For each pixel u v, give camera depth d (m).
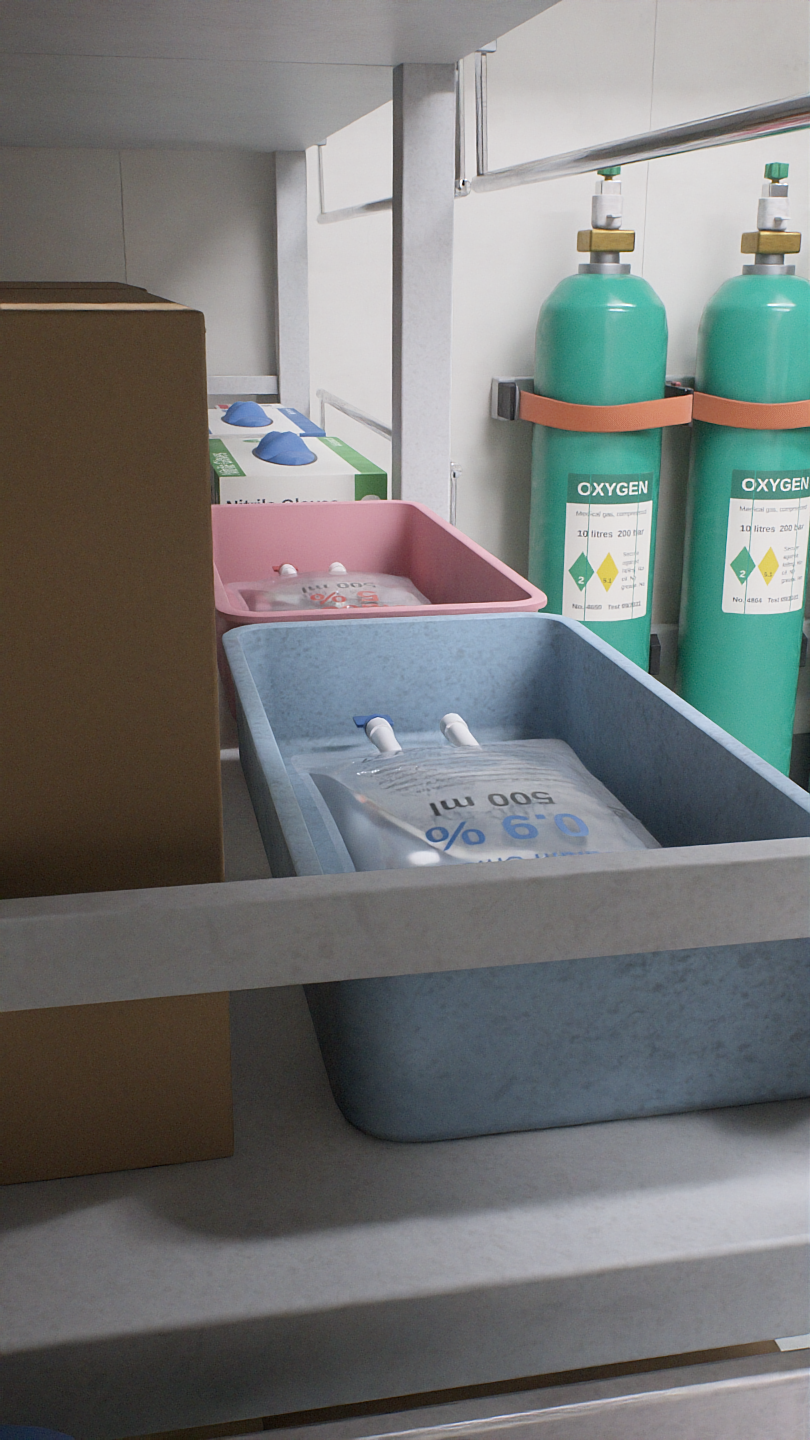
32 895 0.313
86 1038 0.327
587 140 1.653
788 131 0.496
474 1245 0.315
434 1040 0.337
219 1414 0.299
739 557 1.662
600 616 1.638
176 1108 0.337
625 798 0.553
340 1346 0.301
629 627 1.654
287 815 0.400
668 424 1.576
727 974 0.348
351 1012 0.338
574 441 1.585
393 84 0.913
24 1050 0.324
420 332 0.935
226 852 0.526
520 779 0.475
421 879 0.286
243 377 1.618
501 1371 0.311
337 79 0.963
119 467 0.290
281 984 0.283
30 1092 0.328
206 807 0.316
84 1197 0.330
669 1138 0.354
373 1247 0.314
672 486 1.802
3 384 0.280
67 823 0.310
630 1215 0.325
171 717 0.308
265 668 0.616
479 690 0.639
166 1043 0.331
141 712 0.306
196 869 0.320
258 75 0.946
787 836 0.420
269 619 0.632
